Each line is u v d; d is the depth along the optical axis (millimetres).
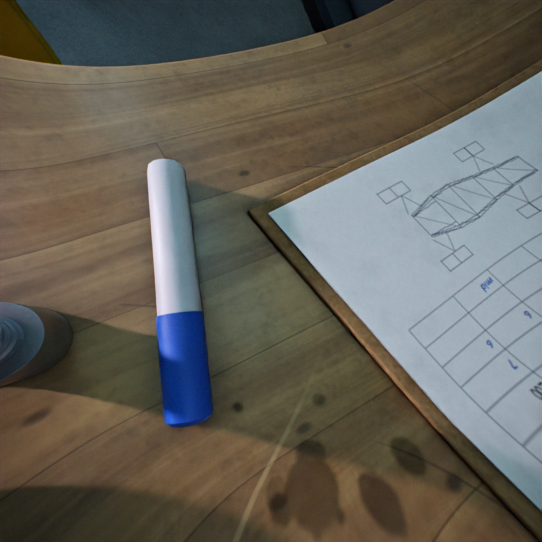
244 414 118
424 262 151
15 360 94
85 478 105
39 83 149
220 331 127
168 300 111
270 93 176
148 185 131
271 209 146
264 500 111
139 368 117
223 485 110
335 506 115
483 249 160
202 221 142
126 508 105
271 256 142
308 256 140
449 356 136
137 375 116
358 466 120
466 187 173
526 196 177
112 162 143
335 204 152
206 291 131
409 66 204
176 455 110
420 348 135
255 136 164
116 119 151
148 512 105
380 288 141
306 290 140
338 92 187
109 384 113
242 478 111
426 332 138
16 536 102
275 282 138
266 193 153
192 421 99
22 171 134
